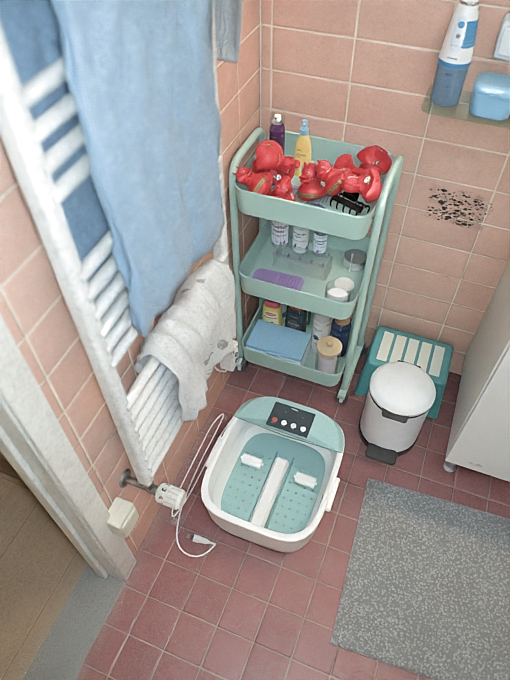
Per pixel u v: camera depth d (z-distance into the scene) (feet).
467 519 5.154
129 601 4.738
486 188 4.502
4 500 5.334
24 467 3.174
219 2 3.243
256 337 5.824
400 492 5.336
